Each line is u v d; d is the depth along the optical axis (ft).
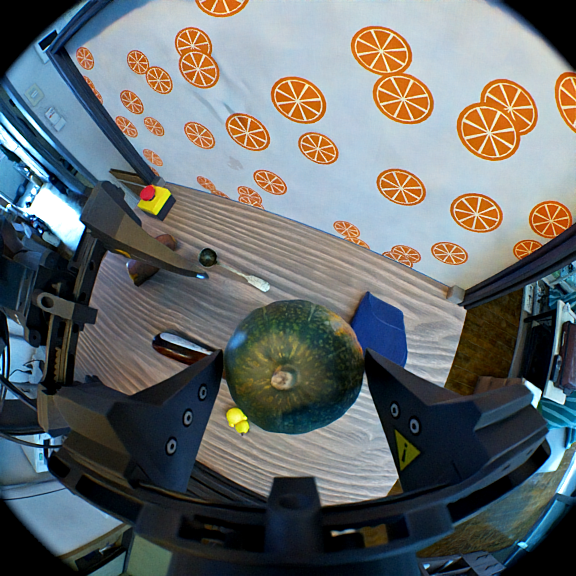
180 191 1.879
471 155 0.574
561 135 0.236
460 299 1.339
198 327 1.535
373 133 0.731
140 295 1.642
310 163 1.052
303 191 1.298
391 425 0.281
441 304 1.431
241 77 0.679
